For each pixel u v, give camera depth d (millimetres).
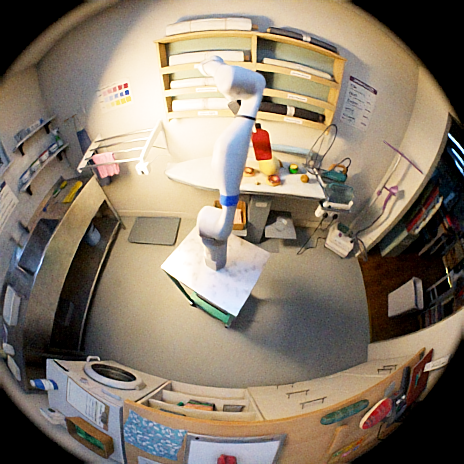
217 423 357
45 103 647
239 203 1631
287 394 634
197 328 1343
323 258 1694
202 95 901
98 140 1082
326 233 1892
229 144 365
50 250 832
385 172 1065
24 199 808
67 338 976
